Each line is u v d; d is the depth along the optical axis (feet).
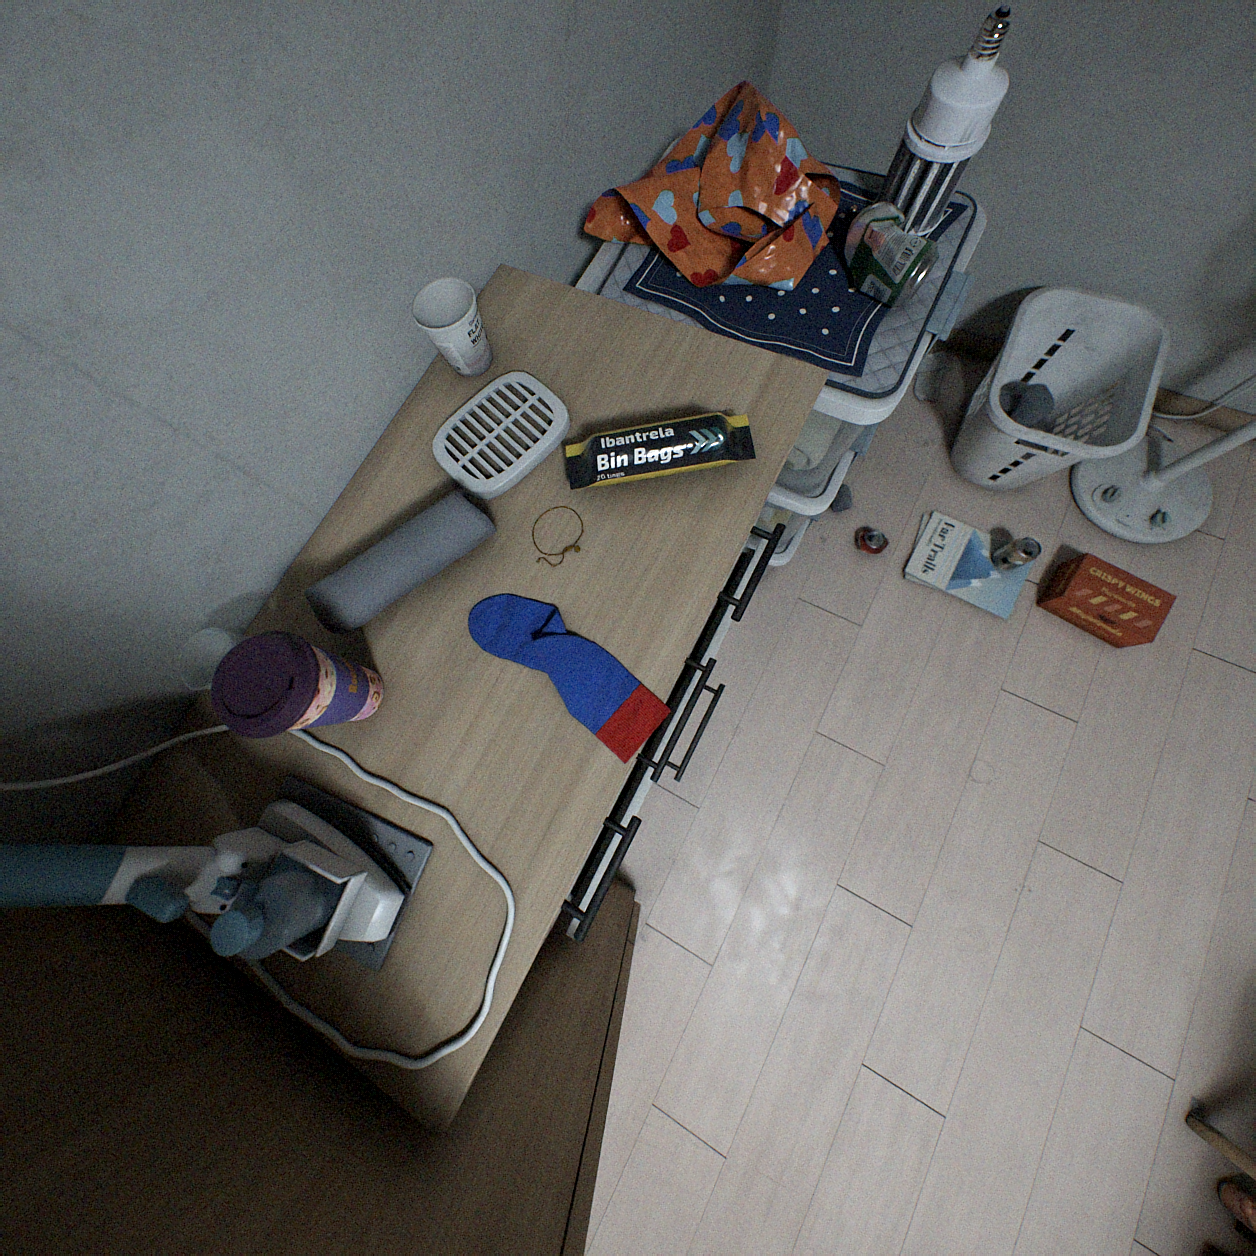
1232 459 3.971
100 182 0.910
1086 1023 3.154
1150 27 2.526
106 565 1.187
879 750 3.717
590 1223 3.185
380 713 1.445
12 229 0.845
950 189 1.752
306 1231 0.931
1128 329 3.566
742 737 3.858
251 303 1.215
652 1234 3.134
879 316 1.824
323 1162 1.049
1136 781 3.468
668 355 1.656
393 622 1.517
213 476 1.315
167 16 0.894
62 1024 1.045
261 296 1.228
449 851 1.320
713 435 1.367
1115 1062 3.087
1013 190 3.349
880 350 1.792
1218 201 2.947
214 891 1.082
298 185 1.193
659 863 3.692
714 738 3.880
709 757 3.848
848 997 3.338
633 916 3.179
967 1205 2.995
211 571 1.426
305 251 1.272
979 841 3.485
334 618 1.391
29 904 0.891
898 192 1.818
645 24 2.043
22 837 1.289
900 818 3.582
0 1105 0.882
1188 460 3.531
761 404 1.565
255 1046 1.204
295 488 1.549
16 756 1.196
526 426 1.594
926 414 4.390
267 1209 0.933
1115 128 2.885
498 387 1.650
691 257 1.943
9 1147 0.840
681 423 1.383
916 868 3.488
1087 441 3.630
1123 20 2.546
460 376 1.737
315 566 1.603
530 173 1.842
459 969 1.242
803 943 3.450
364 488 1.660
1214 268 3.216
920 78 3.086
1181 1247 2.840
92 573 1.169
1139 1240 2.868
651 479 1.541
